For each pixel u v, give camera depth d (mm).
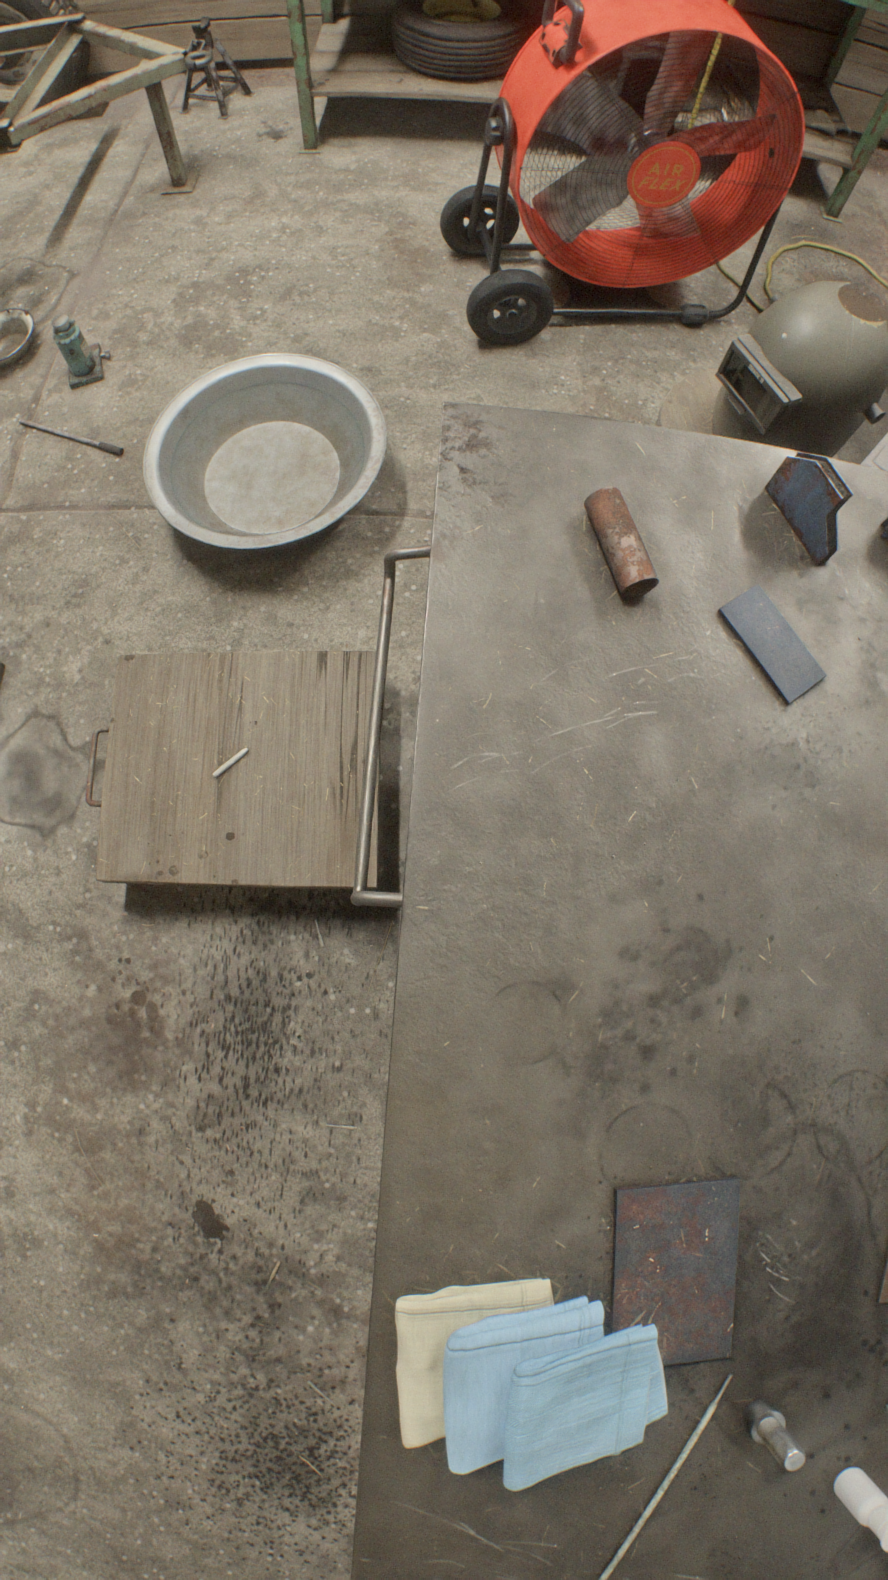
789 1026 515
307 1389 1129
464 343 1604
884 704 572
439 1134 499
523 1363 430
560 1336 445
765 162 1277
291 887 1224
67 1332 1139
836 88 1718
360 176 1755
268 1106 1246
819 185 1816
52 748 1380
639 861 541
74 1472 1070
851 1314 464
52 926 1307
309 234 1693
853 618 589
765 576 595
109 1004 1277
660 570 593
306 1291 1173
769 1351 459
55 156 1808
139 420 1550
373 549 1476
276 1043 1269
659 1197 483
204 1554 1039
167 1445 1093
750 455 623
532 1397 415
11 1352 1123
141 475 1516
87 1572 1016
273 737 1259
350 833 1226
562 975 523
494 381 1578
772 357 805
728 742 562
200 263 1669
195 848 1217
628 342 1616
